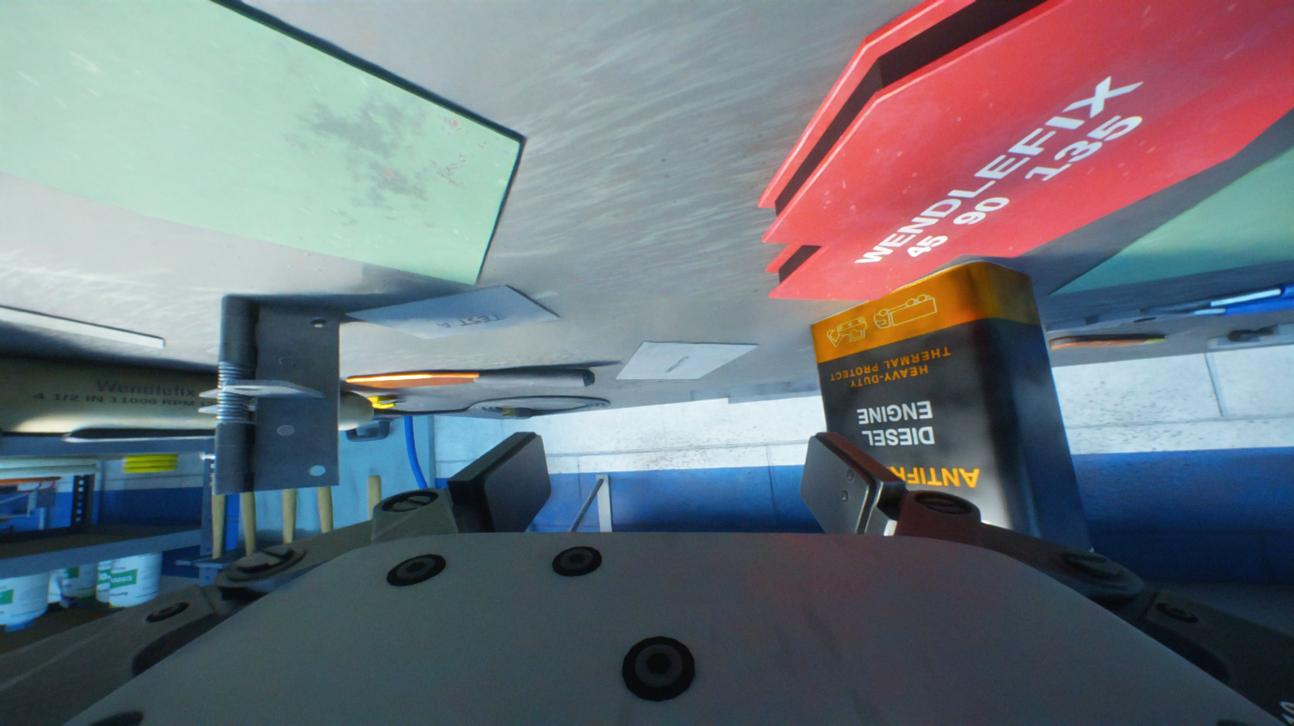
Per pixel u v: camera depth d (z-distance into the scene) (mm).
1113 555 533
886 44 76
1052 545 67
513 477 96
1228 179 130
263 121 86
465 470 84
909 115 78
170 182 102
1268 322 344
